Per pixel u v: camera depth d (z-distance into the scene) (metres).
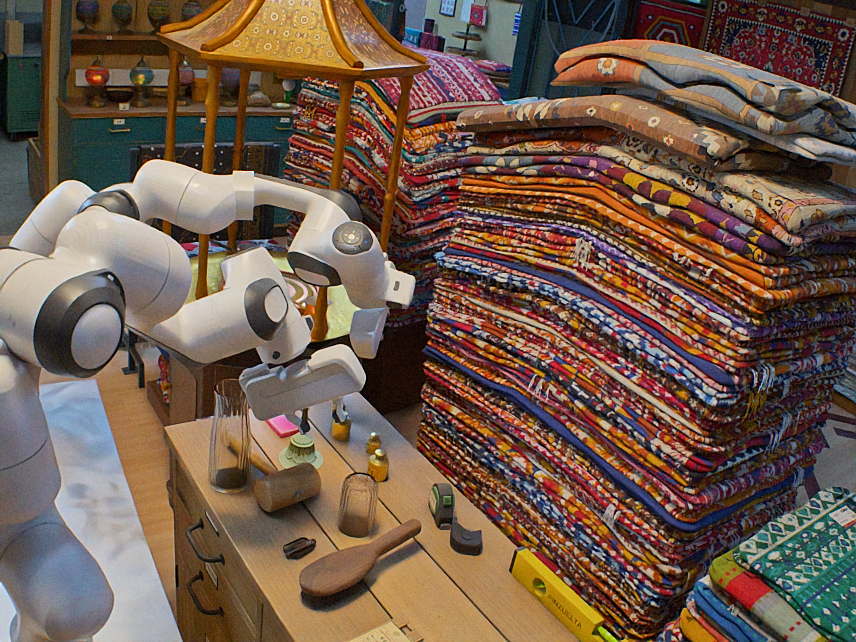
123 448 2.881
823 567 1.574
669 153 1.715
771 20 5.131
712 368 1.657
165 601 1.301
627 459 1.885
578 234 1.978
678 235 1.695
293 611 1.184
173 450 1.537
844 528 1.703
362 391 3.394
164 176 1.384
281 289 1.187
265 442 1.587
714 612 1.596
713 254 1.634
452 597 1.265
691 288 1.697
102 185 4.336
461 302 2.373
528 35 6.208
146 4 4.433
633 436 1.859
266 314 1.123
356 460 1.580
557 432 2.072
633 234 1.801
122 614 1.255
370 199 3.049
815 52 4.892
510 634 1.205
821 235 1.535
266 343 1.223
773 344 1.673
